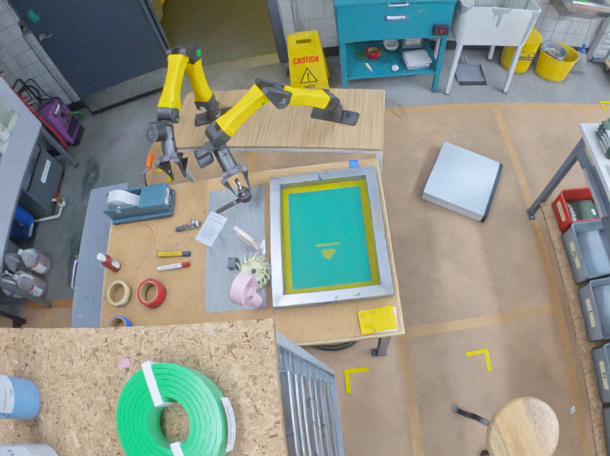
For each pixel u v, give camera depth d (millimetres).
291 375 883
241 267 1302
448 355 2086
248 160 2599
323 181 1464
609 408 1677
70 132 2581
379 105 1601
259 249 1372
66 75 2344
